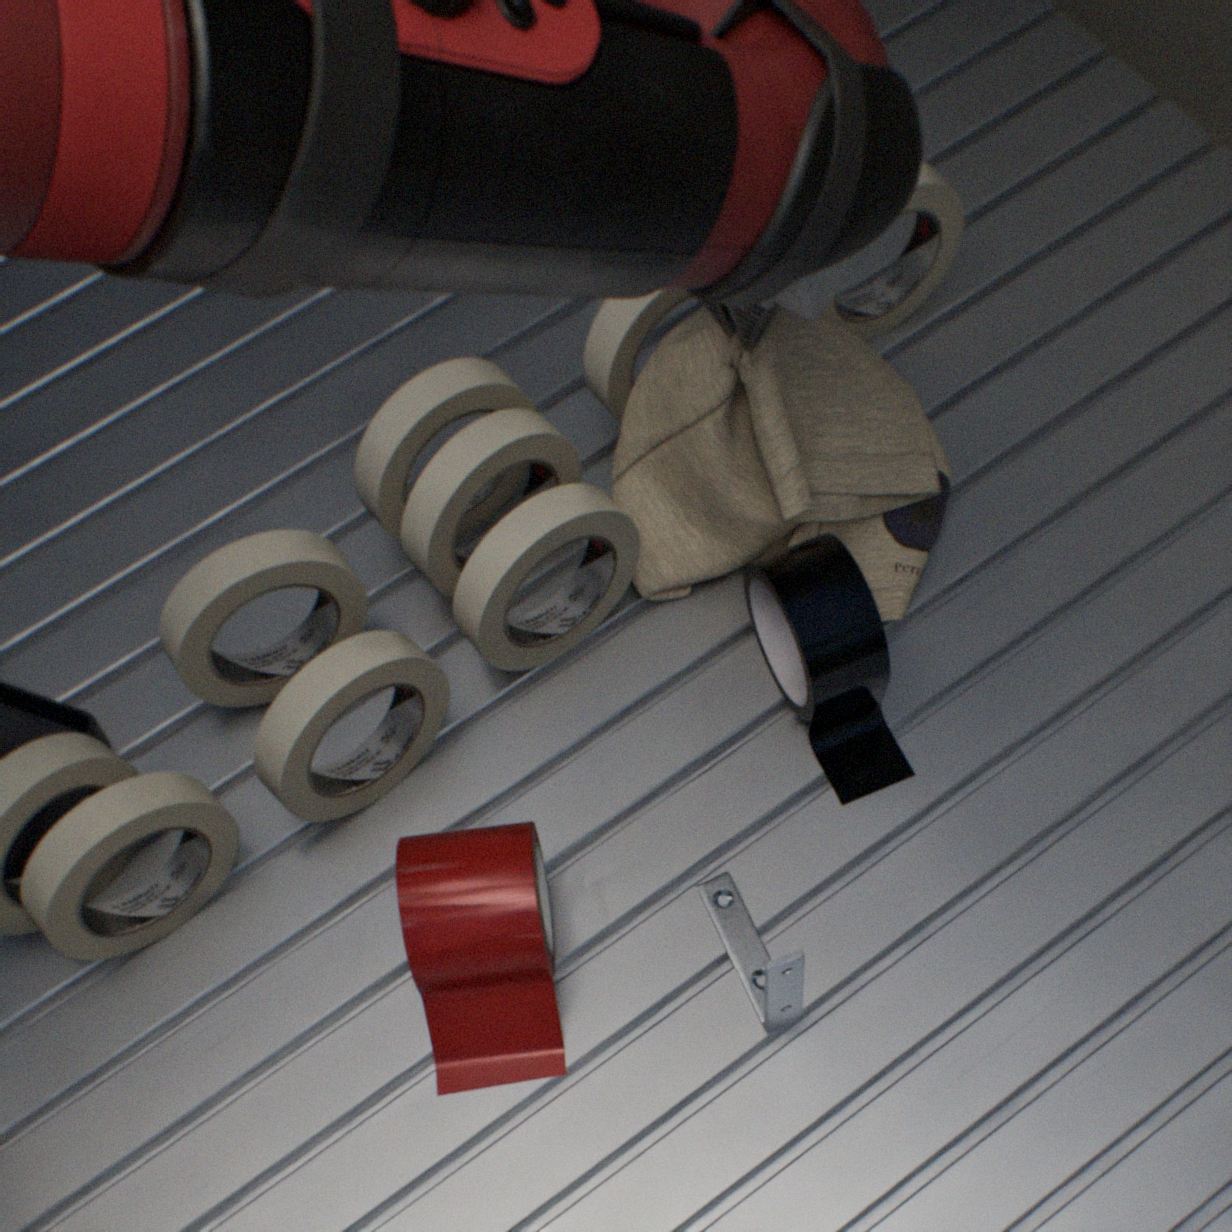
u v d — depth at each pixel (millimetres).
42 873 867
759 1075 929
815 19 561
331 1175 913
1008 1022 938
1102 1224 897
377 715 1014
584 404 1095
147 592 1048
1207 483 1065
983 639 1027
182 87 388
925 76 1192
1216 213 1143
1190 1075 926
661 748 1003
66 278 1139
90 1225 905
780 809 994
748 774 996
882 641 940
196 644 936
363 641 905
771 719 1023
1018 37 1218
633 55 477
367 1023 944
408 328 1128
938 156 1172
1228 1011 939
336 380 1105
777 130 525
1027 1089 937
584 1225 901
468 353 1111
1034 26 1221
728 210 527
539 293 519
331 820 1003
